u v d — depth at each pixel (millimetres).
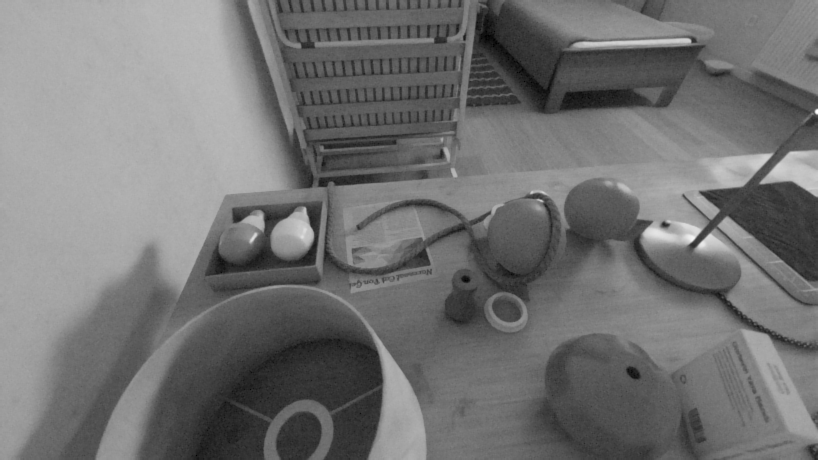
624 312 423
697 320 415
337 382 362
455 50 1281
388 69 1317
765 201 573
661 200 580
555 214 370
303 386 359
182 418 279
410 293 444
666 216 551
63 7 448
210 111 819
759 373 265
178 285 638
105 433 191
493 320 406
